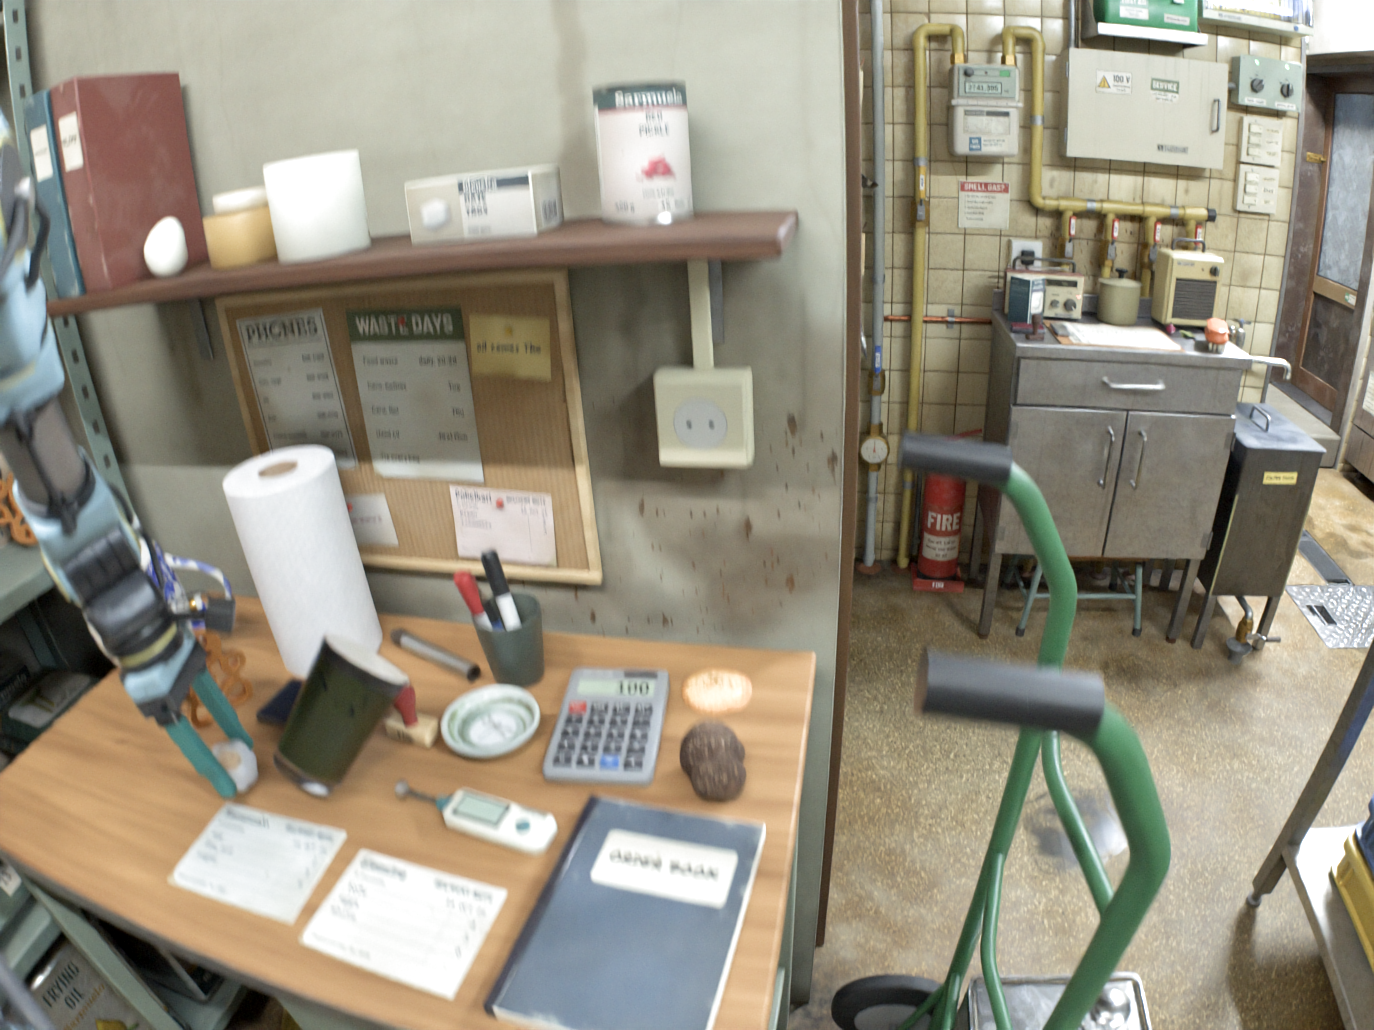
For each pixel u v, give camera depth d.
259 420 0.850
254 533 0.728
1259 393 2.010
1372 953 0.849
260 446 0.867
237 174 0.731
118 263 0.638
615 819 0.608
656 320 0.721
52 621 1.177
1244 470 1.695
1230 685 1.782
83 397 0.848
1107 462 1.739
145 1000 0.749
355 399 0.810
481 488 0.826
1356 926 0.907
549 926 0.514
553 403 0.765
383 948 0.503
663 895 0.537
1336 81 2.719
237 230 0.613
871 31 1.787
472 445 0.803
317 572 0.765
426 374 0.777
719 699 0.750
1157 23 1.543
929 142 1.933
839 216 0.647
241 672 0.817
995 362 1.985
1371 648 0.947
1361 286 2.607
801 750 0.689
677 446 0.733
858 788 1.635
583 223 0.631
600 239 0.527
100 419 0.878
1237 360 1.584
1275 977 1.045
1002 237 2.000
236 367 0.822
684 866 0.562
